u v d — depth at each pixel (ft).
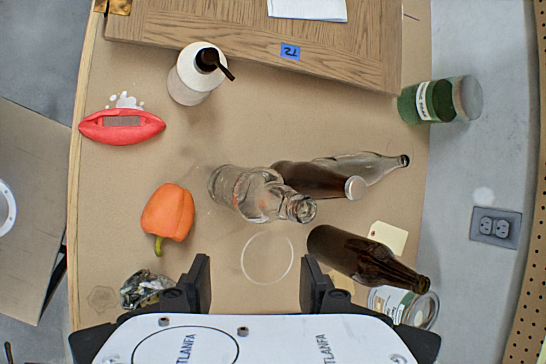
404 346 0.301
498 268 1.805
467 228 2.070
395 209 2.346
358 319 0.355
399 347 0.295
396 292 2.095
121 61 1.586
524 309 1.524
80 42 3.950
